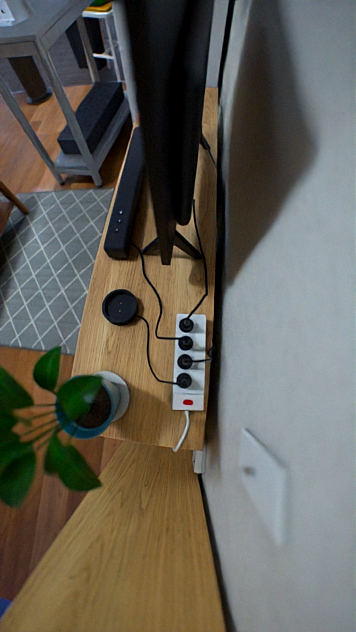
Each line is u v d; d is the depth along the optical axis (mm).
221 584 267
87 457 872
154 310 513
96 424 356
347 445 106
